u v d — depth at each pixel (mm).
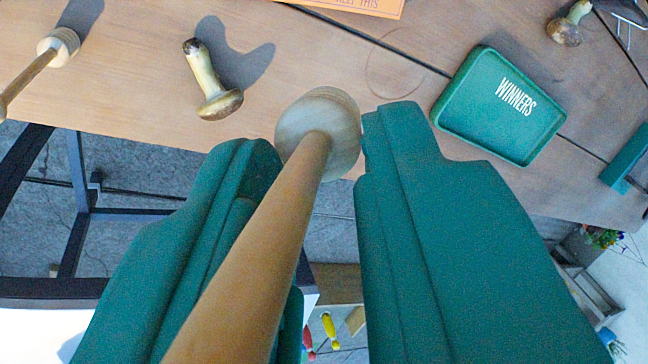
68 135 715
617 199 643
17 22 169
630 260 2167
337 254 1702
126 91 223
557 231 2482
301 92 267
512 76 321
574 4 290
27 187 952
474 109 334
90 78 209
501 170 425
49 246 1118
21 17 169
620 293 2188
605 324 2042
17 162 436
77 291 323
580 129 427
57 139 898
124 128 239
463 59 295
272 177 63
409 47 271
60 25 182
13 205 970
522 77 317
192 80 234
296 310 55
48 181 973
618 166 509
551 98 344
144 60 214
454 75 301
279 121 71
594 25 315
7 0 157
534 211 532
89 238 1156
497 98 334
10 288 294
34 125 518
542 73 337
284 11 224
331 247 1647
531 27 294
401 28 258
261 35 229
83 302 315
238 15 216
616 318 2174
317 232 1538
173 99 238
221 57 230
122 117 234
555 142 426
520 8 277
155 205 1162
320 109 68
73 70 202
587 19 307
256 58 239
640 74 401
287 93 264
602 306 2290
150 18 199
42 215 1031
